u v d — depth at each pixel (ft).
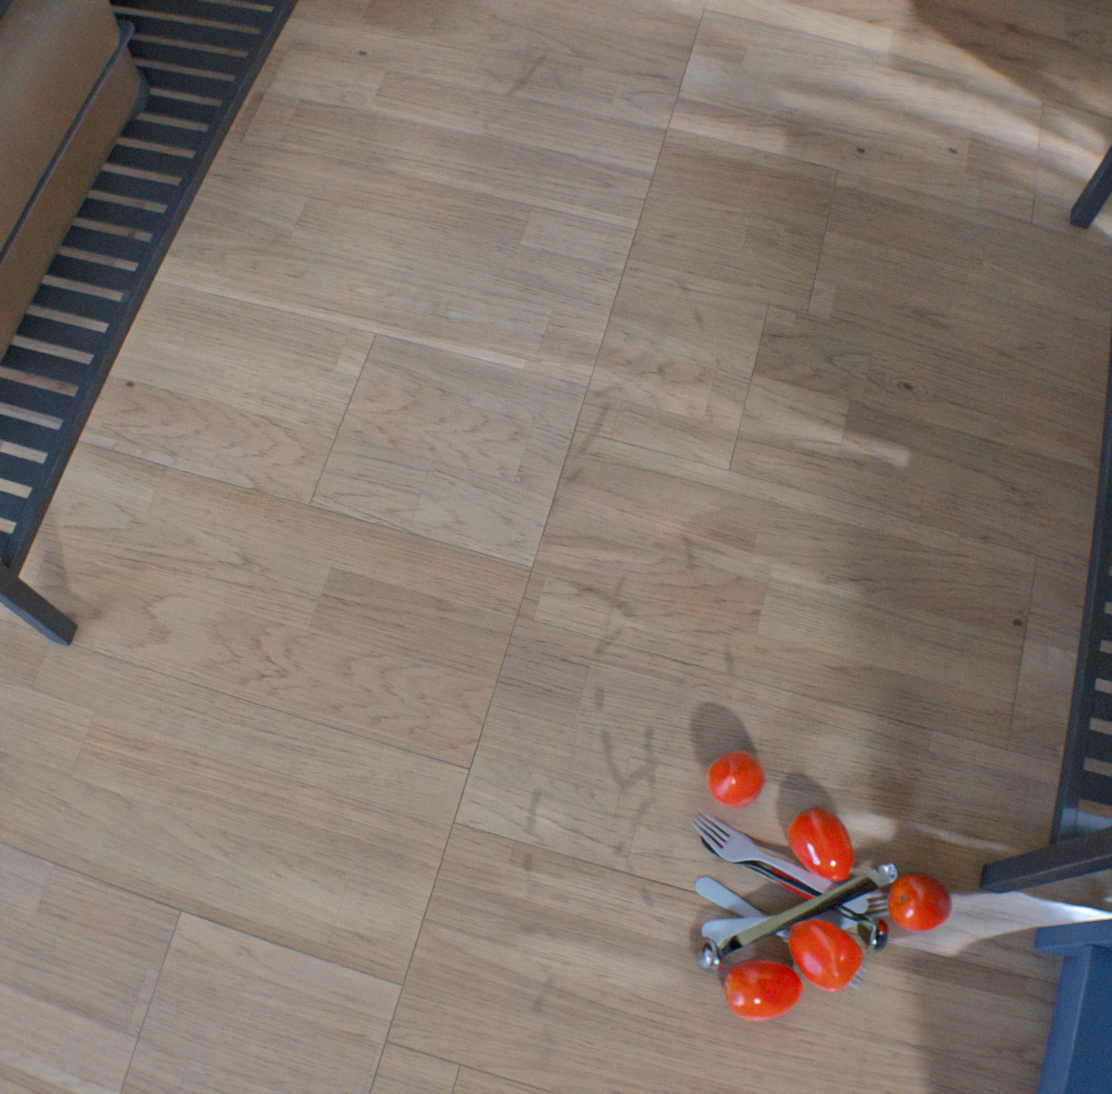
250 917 3.212
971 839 3.263
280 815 3.313
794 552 3.577
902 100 4.202
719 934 3.140
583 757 3.366
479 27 4.336
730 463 3.687
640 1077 3.052
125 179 3.508
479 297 3.903
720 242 3.973
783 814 3.300
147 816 3.312
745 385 3.779
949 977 3.127
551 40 4.307
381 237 3.994
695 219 4.008
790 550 3.580
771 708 3.409
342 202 4.049
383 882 3.246
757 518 3.617
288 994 3.137
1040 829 3.267
